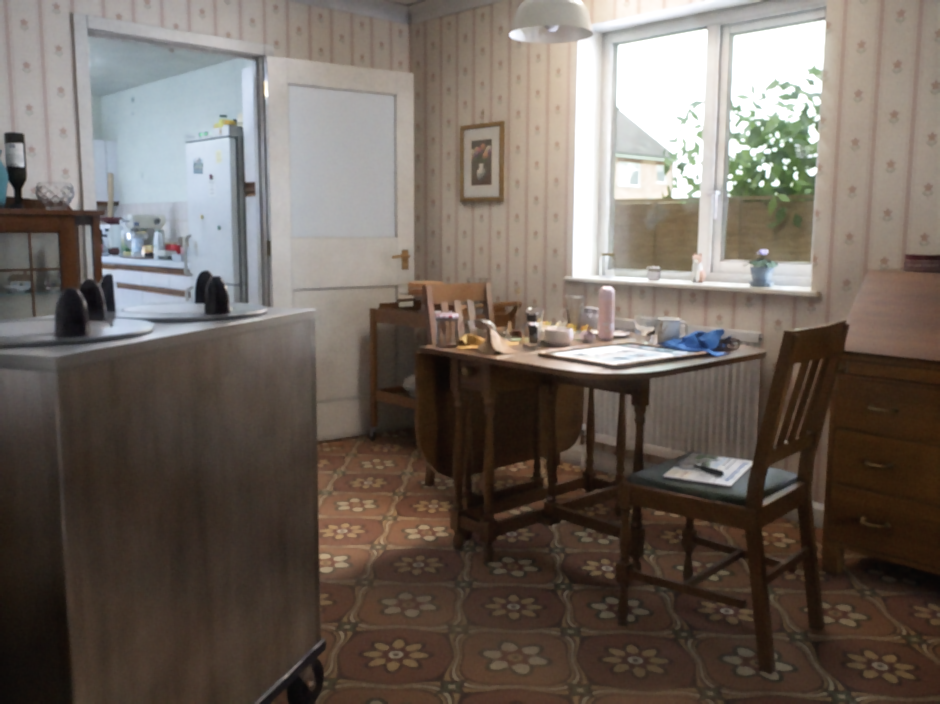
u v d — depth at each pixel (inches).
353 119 184.29
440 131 192.58
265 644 73.85
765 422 88.74
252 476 70.70
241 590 69.91
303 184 179.58
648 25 159.50
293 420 76.67
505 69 176.71
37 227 136.60
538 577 115.94
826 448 134.42
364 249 188.40
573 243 167.66
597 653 95.26
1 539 52.92
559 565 120.11
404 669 91.59
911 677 90.48
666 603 108.08
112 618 55.63
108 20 152.46
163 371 59.36
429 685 88.41
